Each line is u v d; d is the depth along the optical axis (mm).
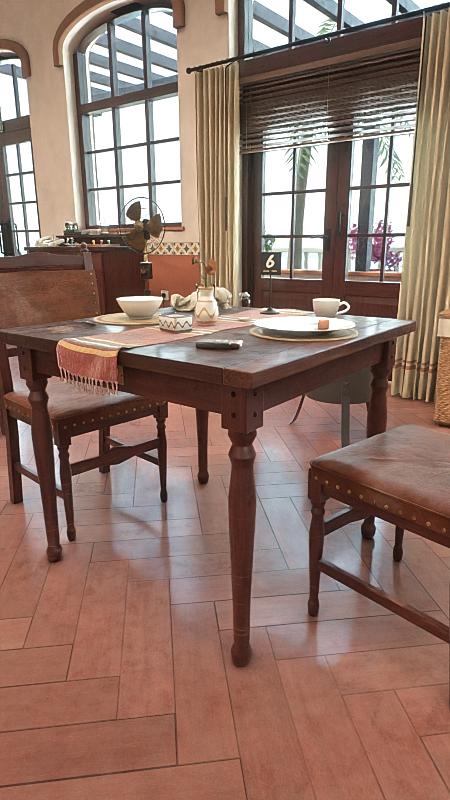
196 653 1359
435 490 1182
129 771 1055
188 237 4538
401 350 3586
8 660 1339
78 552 1808
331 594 1585
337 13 3542
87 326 1611
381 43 3375
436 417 3040
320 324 1457
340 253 4000
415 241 3328
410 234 3367
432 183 3184
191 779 1039
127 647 1380
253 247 4446
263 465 2513
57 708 1199
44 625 1462
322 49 3604
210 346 1251
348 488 1287
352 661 1331
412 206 3315
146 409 1995
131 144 4879
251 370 1037
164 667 1314
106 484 2321
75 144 5207
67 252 4791
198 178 4180
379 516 1250
